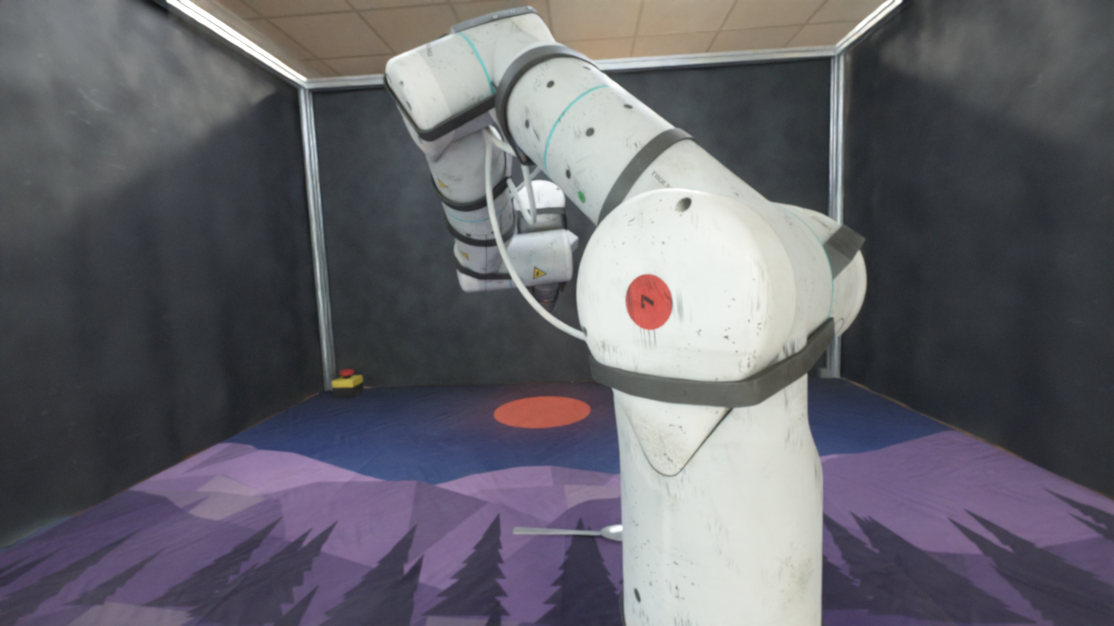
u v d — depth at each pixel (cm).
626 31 327.8
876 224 125.8
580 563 60.8
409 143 149.0
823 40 354.0
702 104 142.7
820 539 26.8
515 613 52.6
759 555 24.5
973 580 54.9
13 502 71.2
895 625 48.8
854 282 30.7
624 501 29.9
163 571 62.6
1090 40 71.9
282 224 137.0
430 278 152.9
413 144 149.0
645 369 24.8
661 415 24.4
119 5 90.4
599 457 93.4
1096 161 71.6
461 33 49.6
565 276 85.5
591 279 26.9
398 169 149.8
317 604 55.2
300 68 357.8
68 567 64.3
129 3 92.5
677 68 141.2
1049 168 79.0
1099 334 72.2
